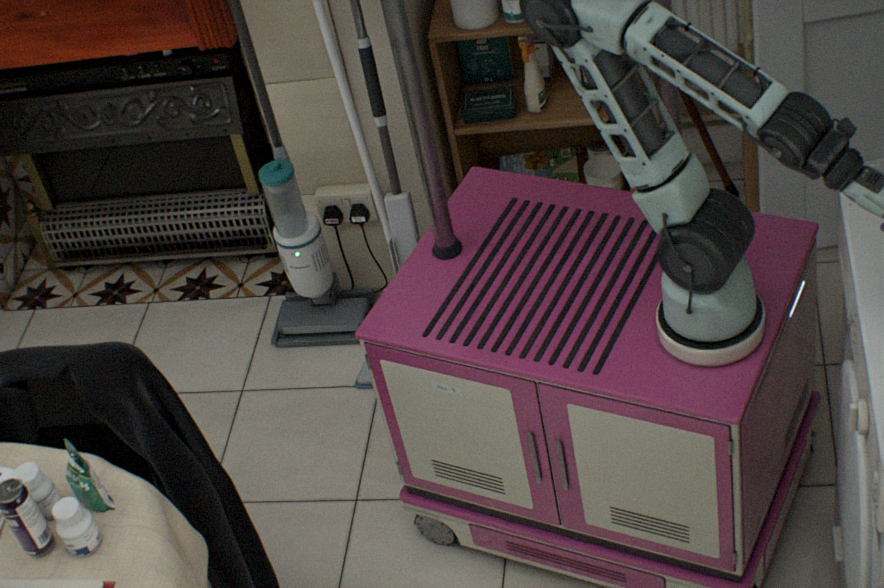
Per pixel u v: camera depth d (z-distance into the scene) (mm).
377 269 3518
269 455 3184
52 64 3481
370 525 2973
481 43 3450
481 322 2469
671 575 2549
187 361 3482
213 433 3271
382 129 3010
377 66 3108
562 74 3499
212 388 3390
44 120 3494
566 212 2664
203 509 2486
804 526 2762
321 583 2876
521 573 2806
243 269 3718
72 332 3653
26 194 3908
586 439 2403
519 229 2650
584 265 2538
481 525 2738
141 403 2345
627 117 2103
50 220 3744
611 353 2355
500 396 2433
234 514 2581
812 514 2781
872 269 2031
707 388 2254
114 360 2326
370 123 3218
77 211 3736
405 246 3131
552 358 2369
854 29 2974
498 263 2583
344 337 3415
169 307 3659
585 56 2035
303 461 3151
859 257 2056
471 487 2671
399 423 2637
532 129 3369
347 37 3064
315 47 3084
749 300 2271
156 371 2375
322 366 3380
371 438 3169
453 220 2708
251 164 3564
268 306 3590
